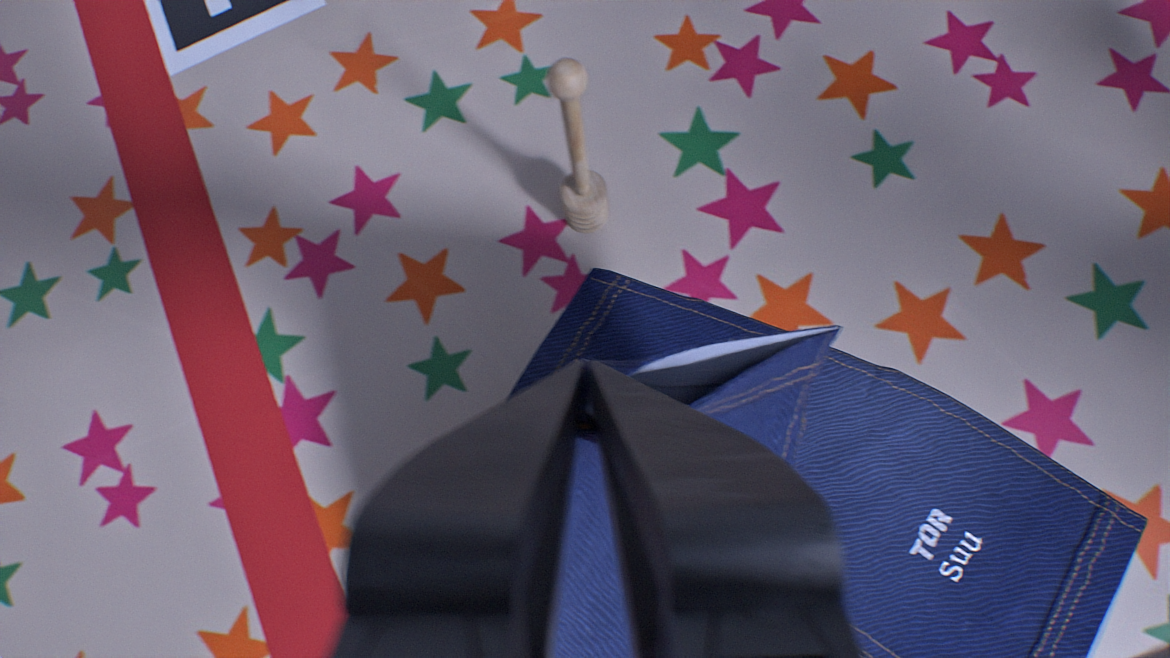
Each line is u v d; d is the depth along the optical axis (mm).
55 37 339
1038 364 265
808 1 309
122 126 323
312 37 326
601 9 317
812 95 298
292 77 322
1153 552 247
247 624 267
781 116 297
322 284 297
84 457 288
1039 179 282
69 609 274
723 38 308
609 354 274
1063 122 287
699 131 299
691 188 293
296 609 267
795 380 195
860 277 279
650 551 80
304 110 317
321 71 321
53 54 337
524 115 307
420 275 294
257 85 323
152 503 281
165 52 331
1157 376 261
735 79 303
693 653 66
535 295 288
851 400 265
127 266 307
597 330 278
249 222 307
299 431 283
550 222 295
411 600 70
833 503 255
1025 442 258
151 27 335
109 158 320
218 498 280
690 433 96
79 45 337
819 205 287
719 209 290
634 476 89
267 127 317
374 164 308
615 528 117
